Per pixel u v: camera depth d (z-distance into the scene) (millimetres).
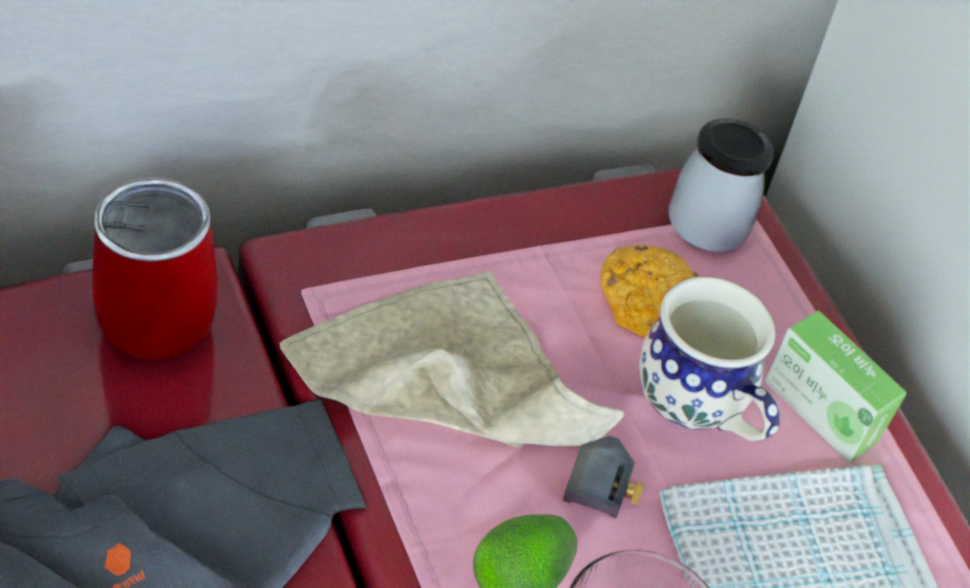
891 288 1233
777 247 1198
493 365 1118
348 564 1041
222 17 1133
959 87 1071
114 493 1053
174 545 1004
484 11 1190
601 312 1154
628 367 1126
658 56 1277
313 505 1051
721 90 1332
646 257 1161
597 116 1325
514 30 1215
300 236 1194
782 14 1265
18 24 1089
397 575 1029
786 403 1110
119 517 1014
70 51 1124
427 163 1326
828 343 1059
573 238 1198
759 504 1050
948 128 1099
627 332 1144
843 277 1302
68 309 1153
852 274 1286
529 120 1310
